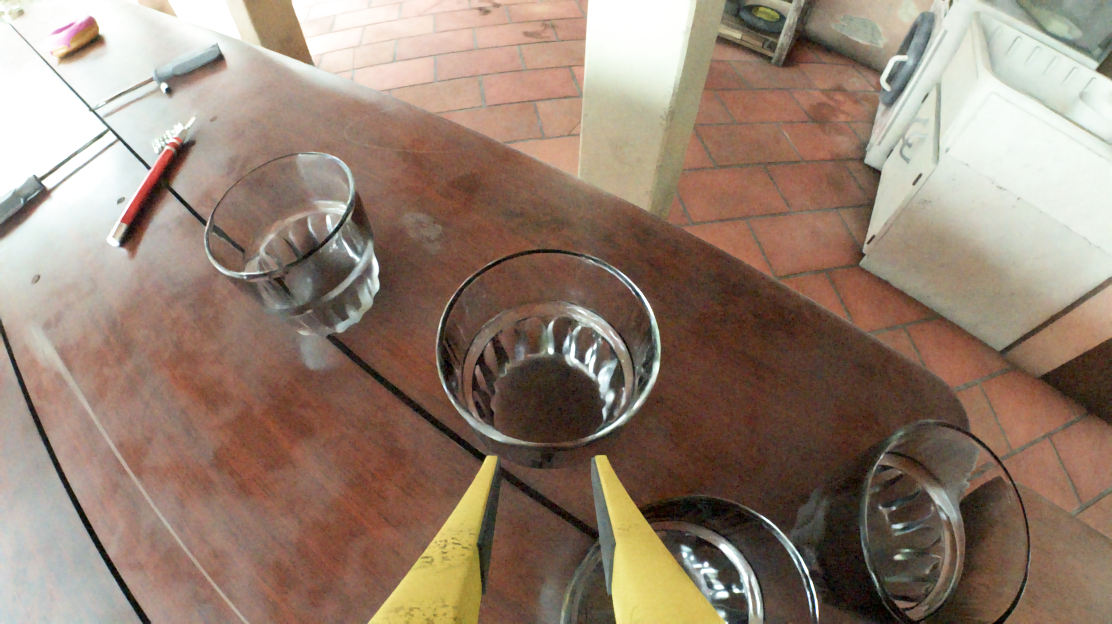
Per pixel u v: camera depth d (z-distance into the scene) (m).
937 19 1.149
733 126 1.622
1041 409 1.022
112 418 0.246
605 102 0.873
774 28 1.915
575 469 0.241
